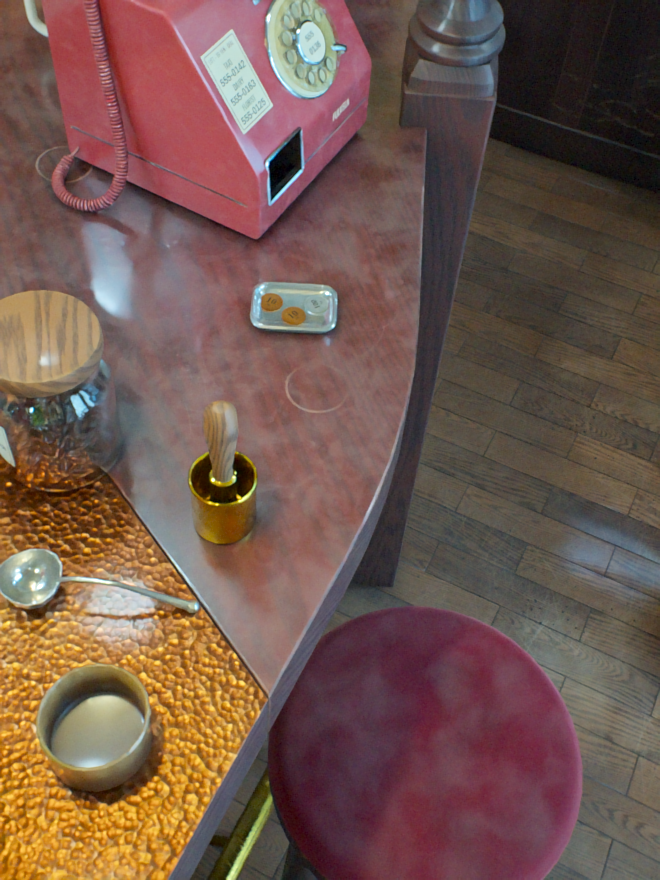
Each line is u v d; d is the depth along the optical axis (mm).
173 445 937
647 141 2656
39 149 1155
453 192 1280
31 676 806
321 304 1035
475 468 2209
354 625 1222
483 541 2106
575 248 2610
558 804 1116
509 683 1183
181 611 843
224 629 836
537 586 2054
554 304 2496
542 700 1178
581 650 1980
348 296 1053
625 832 1795
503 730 1149
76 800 756
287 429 953
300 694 1168
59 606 841
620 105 2620
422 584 2043
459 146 1228
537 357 2397
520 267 2562
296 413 964
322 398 976
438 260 1367
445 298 1419
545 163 2790
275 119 1034
